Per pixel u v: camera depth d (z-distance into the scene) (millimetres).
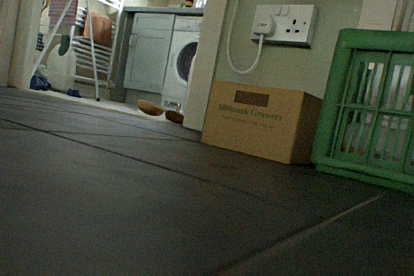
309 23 883
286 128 564
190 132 907
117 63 3686
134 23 3586
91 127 549
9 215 143
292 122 559
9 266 105
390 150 519
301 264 150
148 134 618
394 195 435
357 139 513
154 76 3441
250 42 999
